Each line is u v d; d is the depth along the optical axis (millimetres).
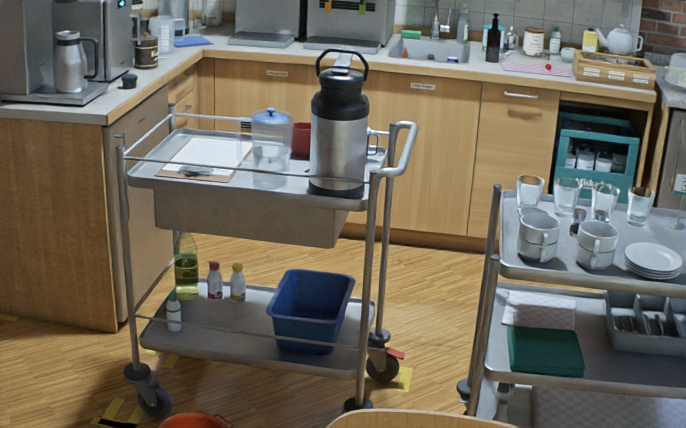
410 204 3979
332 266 3884
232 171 2535
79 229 3108
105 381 2982
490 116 3734
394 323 3454
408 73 3687
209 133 2824
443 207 3955
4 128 2990
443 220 3982
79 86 3010
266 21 3992
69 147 2972
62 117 2923
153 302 3515
